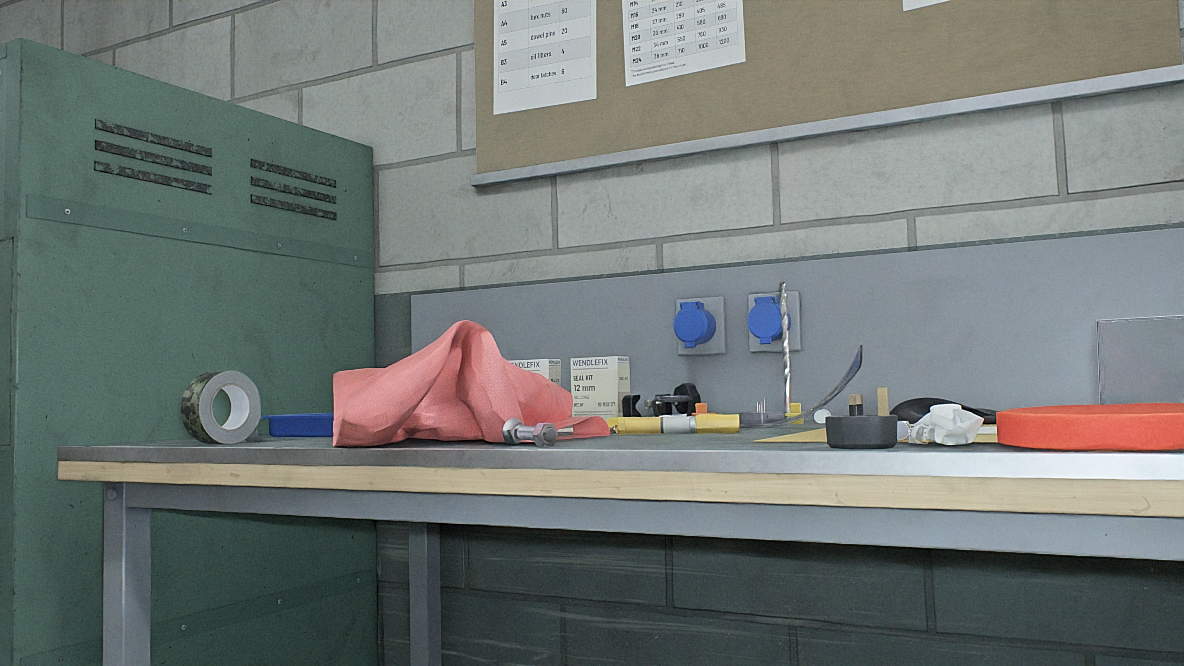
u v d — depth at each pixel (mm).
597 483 829
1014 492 673
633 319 1579
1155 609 1231
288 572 1630
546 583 1655
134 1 2255
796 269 1454
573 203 1666
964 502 689
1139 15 1257
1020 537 707
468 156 1777
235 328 1559
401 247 1841
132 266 1400
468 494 940
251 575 1561
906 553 1378
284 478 1002
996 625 1318
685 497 790
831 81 1446
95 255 1349
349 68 1926
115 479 1129
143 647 1194
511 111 1717
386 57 1882
